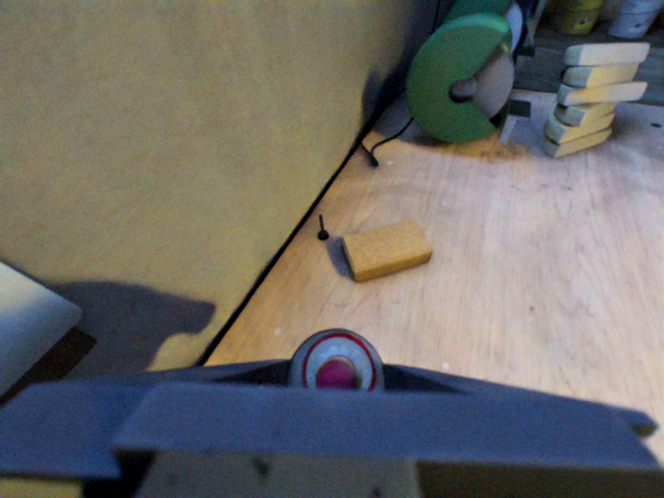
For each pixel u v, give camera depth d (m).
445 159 0.568
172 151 0.242
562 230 0.440
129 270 0.237
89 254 0.206
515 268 0.400
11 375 0.121
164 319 0.286
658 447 0.268
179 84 0.230
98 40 0.175
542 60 1.083
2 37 0.141
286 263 0.422
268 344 0.347
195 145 0.261
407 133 0.635
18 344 0.118
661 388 0.299
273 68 0.327
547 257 0.409
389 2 0.589
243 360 0.336
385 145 0.608
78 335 0.195
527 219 0.457
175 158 0.246
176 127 0.239
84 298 0.211
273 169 0.384
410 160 0.571
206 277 0.325
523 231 0.442
